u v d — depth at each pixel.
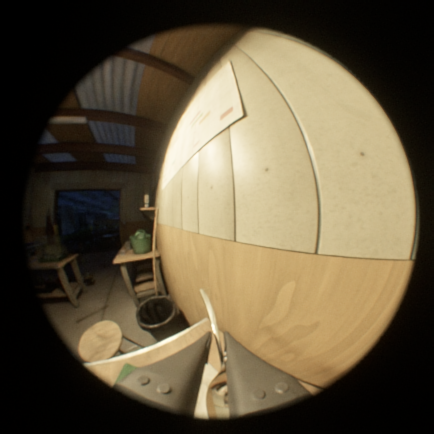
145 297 1.016
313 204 0.092
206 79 0.254
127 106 0.527
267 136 0.123
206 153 0.253
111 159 1.544
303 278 0.098
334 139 0.052
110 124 0.637
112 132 0.815
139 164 2.289
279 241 0.129
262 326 0.136
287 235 0.120
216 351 0.142
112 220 3.297
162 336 0.407
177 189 0.438
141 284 1.067
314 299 0.079
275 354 0.092
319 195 0.085
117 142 1.135
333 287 0.063
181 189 0.399
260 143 0.135
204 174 0.263
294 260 0.111
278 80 0.063
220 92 0.180
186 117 0.405
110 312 0.509
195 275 0.345
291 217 0.115
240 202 0.180
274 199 0.132
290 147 0.101
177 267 0.530
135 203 2.439
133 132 1.082
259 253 0.154
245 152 0.160
